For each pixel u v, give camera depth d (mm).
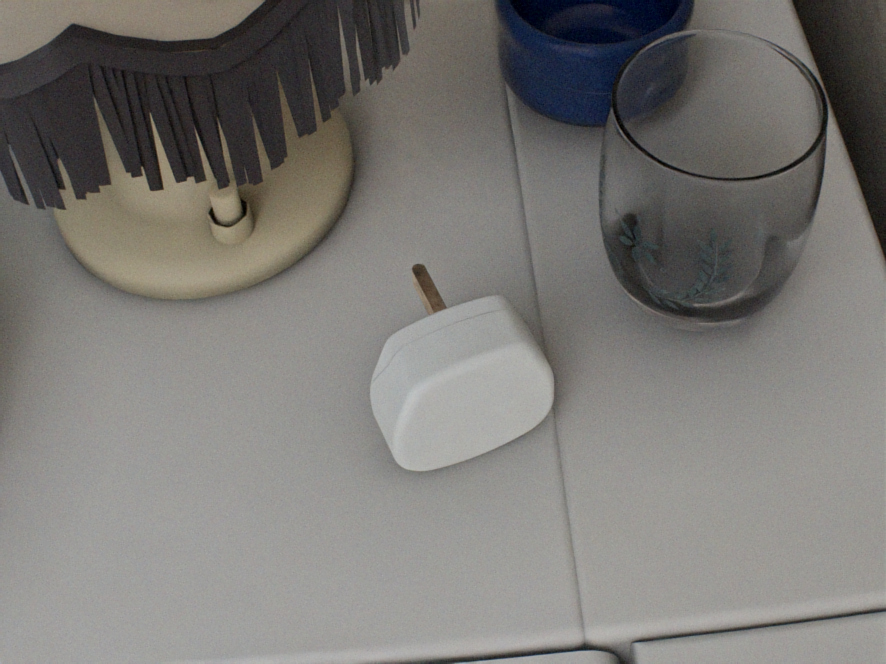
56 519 406
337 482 410
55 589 392
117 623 385
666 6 486
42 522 405
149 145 346
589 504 402
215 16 330
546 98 473
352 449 417
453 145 491
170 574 394
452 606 384
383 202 476
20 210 483
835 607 379
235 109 352
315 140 474
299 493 408
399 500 405
